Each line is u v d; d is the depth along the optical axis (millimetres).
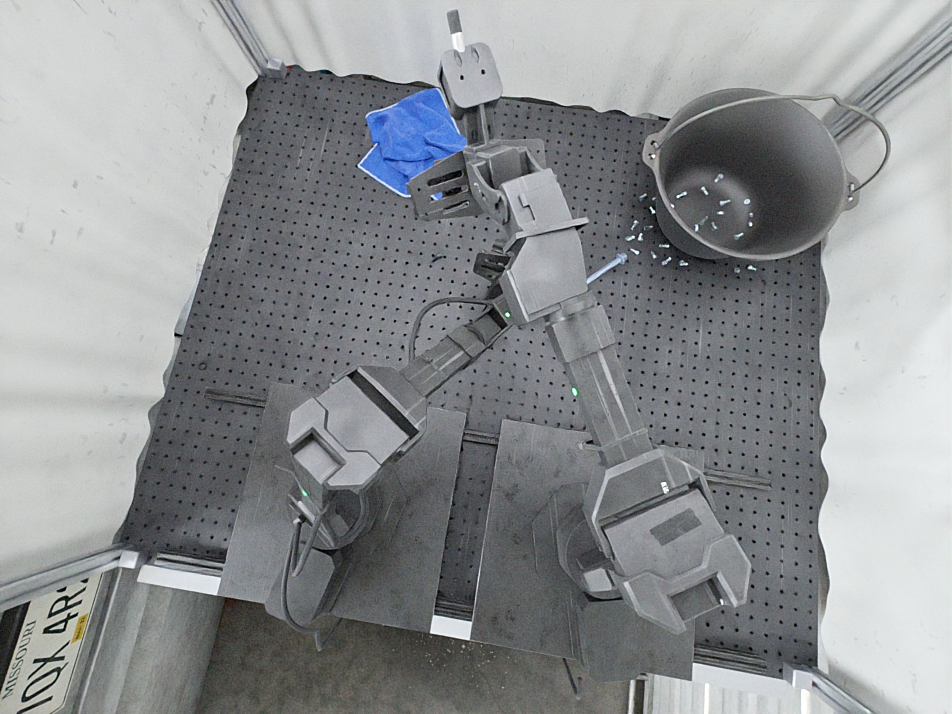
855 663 661
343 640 1520
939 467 584
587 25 740
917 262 669
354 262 852
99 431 689
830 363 790
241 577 719
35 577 592
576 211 872
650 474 335
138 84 658
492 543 727
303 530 655
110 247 657
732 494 766
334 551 698
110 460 724
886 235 718
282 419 768
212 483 773
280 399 775
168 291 786
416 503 740
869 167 789
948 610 556
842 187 705
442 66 344
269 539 730
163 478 775
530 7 730
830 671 709
